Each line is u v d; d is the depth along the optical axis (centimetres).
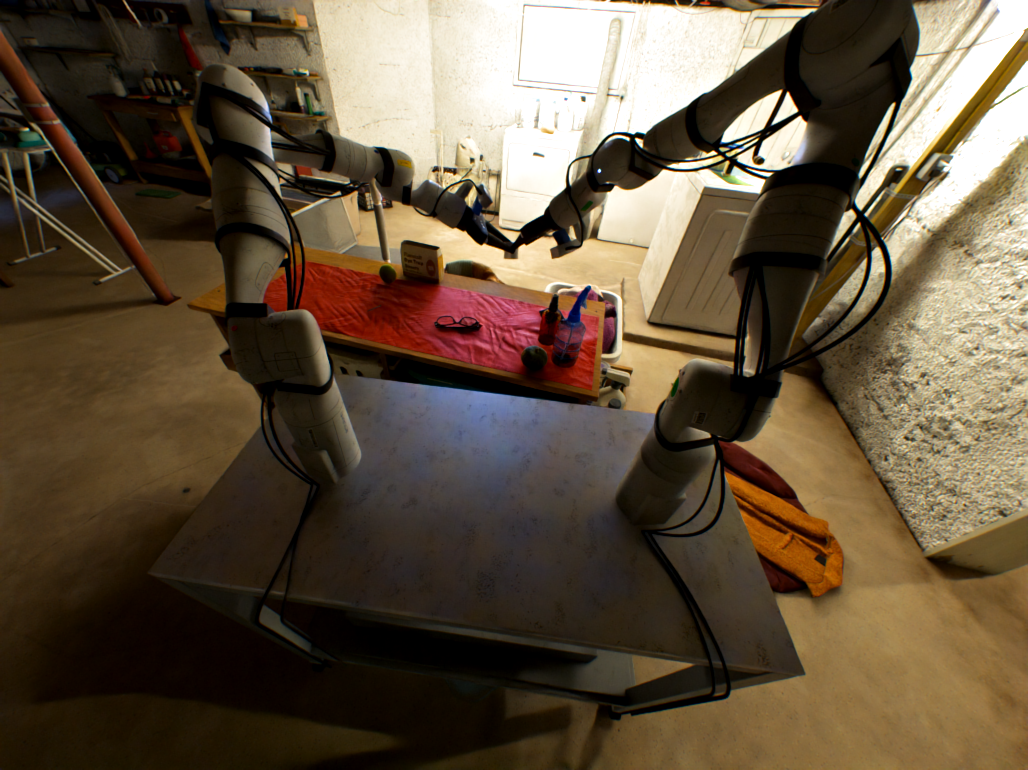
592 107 381.7
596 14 334.1
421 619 53.6
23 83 169.2
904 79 38.1
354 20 336.8
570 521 62.6
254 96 55.4
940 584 143.8
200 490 153.5
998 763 106.8
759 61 43.7
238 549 56.0
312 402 52.0
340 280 125.0
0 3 364.8
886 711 114.0
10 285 254.4
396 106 397.0
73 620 118.2
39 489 149.6
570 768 100.7
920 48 213.4
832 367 224.0
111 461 160.9
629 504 62.0
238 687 108.8
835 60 37.4
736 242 208.8
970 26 177.9
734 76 46.5
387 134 408.2
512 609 52.3
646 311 260.1
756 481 170.8
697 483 69.8
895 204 176.8
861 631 129.9
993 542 135.7
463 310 115.7
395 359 111.5
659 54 342.0
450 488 65.8
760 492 166.2
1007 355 139.3
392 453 70.5
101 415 178.8
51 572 127.9
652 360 238.5
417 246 125.3
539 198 358.3
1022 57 138.4
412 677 113.0
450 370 132.0
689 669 69.5
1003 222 150.9
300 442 57.8
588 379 95.1
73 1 363.3
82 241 263.2
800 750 106.2
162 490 152.5
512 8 347.2
